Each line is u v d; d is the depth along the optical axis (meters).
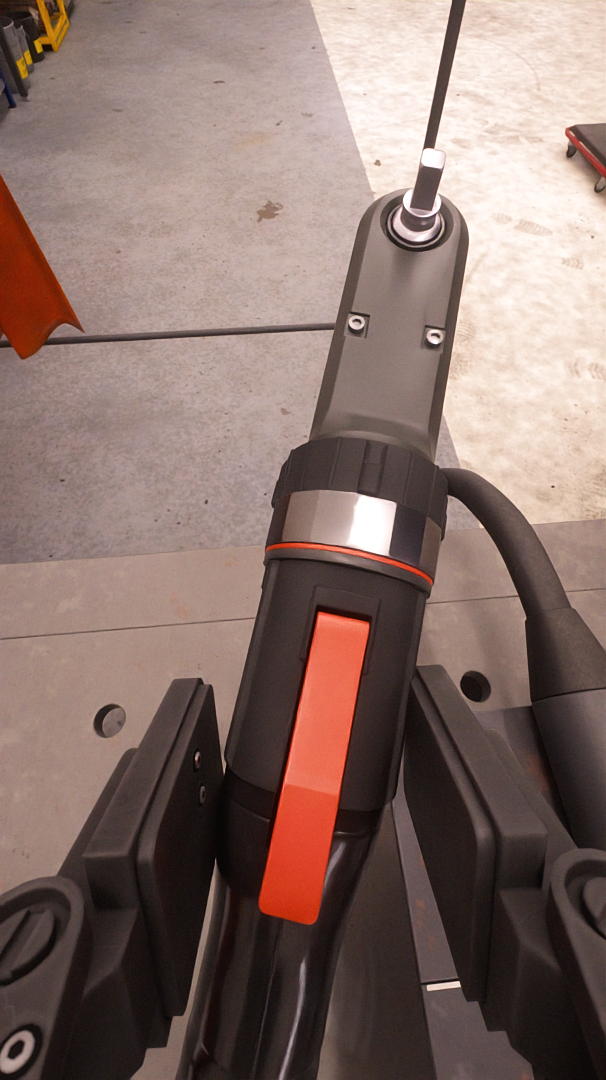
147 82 2.835
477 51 3.131
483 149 2.434
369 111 2.651
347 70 2.949
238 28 3.321
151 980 0.053
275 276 1.880
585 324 1.749
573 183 2.267
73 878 0.055
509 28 3.365
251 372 1.611
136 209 2.122
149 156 2.371
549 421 1.510
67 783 0.221
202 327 1.724
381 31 3.310
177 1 3.618
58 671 0.246
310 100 2.720
